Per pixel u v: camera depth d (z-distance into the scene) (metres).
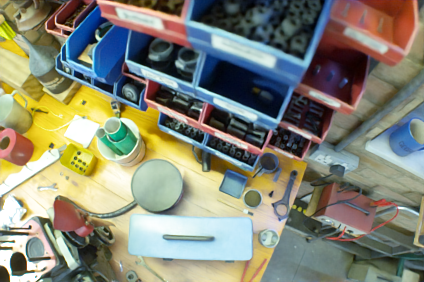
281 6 0.291
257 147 0.542
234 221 0.624
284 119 0.530
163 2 0.304
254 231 0.823
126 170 0.906
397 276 1.237
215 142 0.671
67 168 0.908
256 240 0.811
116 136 0.727
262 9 0.267
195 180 0.893
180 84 0.400
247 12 0.283
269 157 0.923
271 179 0.892
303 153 0.614
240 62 0.292
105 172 0.903
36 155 0.929
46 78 0.877
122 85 0.698
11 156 0.818
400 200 0.806
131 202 0.844
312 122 0.508
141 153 0.887
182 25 0.266
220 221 0.624
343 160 0.695
